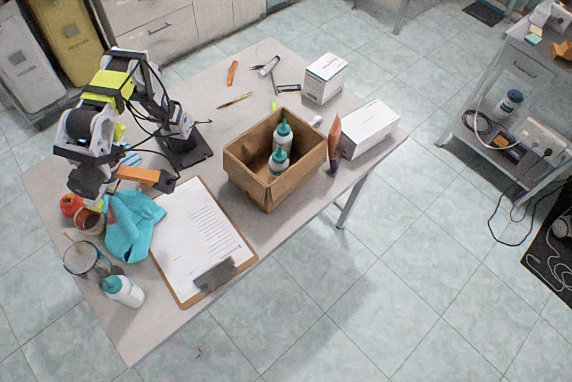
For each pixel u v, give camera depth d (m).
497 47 2.642
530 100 2.316
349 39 2.555
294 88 1.150
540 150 1.508
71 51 1.799
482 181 1.909
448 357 1.410
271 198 0.833
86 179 0.562
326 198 0.931
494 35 2.739
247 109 1.093
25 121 2.019
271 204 0.863
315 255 1.638
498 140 1.814
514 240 1.717
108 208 0.801
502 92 2.337
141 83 0.634
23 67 1.656
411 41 2.589
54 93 1.896
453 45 2.602
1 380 1.262
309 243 1.669
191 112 1.078
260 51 1.252
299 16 2.693
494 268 1.632
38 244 1.602
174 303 0.769
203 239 0.849
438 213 1.786
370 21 2.706
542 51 1.279
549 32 1.373
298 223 0.888
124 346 0.714
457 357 1.410
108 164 0.616
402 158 1.969
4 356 1.317
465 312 1.515
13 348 1.340
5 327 1.383
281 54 1.247
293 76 1.185
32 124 1.882
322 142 0.852
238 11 2.341
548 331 1.467
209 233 0.858
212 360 1.378
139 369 1.343
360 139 0.937
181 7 2.002
